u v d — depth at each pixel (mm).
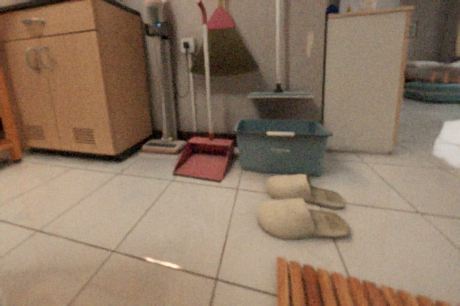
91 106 858
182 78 1076
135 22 1024
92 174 815
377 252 423
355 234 471
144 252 447
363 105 874
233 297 351
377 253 421
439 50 3818
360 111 882
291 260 395
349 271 387
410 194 606
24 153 1080
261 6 902
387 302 322
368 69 845
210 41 930
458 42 3332
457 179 673
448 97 1896
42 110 950
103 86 821
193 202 612
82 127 896
